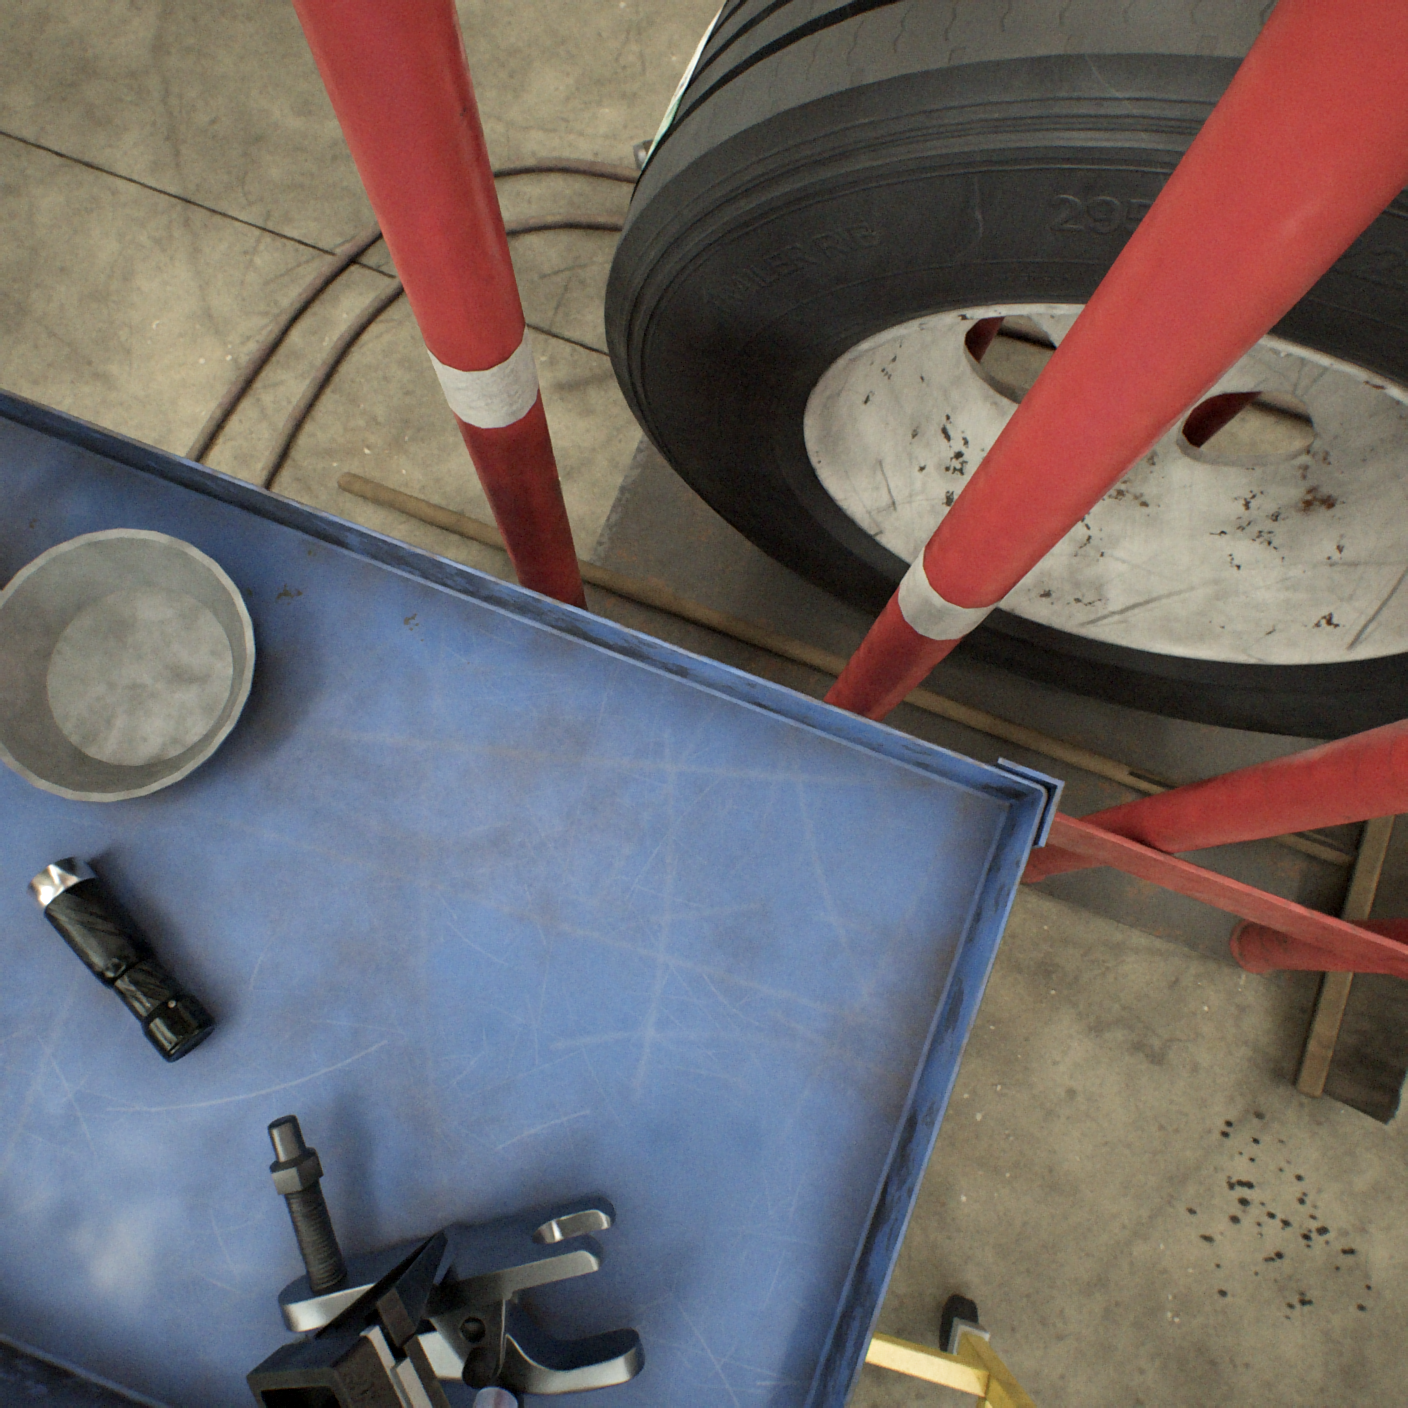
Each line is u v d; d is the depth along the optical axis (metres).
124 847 0.602
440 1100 0.579
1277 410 1.540
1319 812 0.758
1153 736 1.454
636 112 1.629
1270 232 0.314
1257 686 1.165
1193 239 0.332
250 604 0.629
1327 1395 1.311
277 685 0.620
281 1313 0.533
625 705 0.620
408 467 1.520
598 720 0.618
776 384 0.944
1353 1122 1.370
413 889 0.600
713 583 1.487
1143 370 0.387
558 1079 0.582
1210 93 0.537
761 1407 0.553
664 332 0.915
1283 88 0.286
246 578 0.632
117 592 0.614
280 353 1.550
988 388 1.222
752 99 0.693
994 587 0.613
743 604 1.482
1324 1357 1.319
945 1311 1.312
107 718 0.601
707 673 0.591
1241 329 0.355
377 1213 0.568
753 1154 0.576
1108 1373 1.313
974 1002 0.539
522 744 0.615
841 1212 0.571
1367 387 1.069
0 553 0.633
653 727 0.618
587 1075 0.582
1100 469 0.460
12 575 0.631
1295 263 0.323
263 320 1.559
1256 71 0.293
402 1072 0.582
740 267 0.785
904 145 0.632
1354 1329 1.325
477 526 1.473
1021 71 0.571
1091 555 1.239
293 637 0.626
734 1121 0.579
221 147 1.611
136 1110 0.577
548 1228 0.543
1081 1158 1.358
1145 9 0.542
